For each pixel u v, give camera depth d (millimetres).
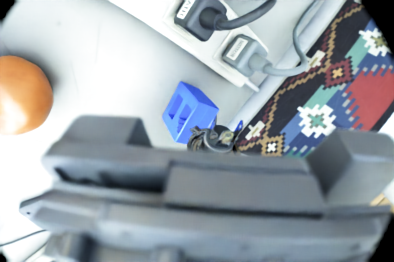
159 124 242
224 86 245
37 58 146
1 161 185
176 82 215
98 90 186
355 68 184
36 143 192
